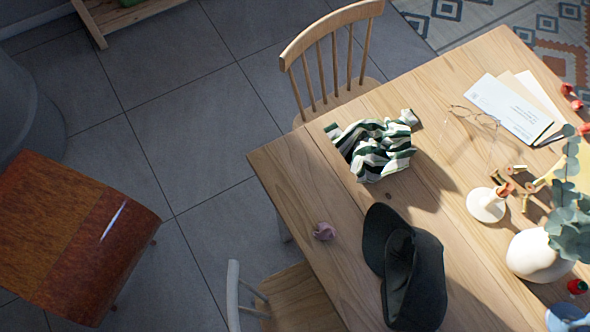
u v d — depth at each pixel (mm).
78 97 2118
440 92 1238
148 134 2033
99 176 1947
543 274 917
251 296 1733
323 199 1107
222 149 2001
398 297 998
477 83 1244
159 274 1769
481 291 1013
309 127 1193
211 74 2172
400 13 2326
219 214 1873
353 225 1079
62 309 1222
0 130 1608
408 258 1025
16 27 2245
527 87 1241
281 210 1095
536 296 1009
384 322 986
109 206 1323
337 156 1156
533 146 1168
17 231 1284
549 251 890
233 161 1976
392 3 2355
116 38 2266
